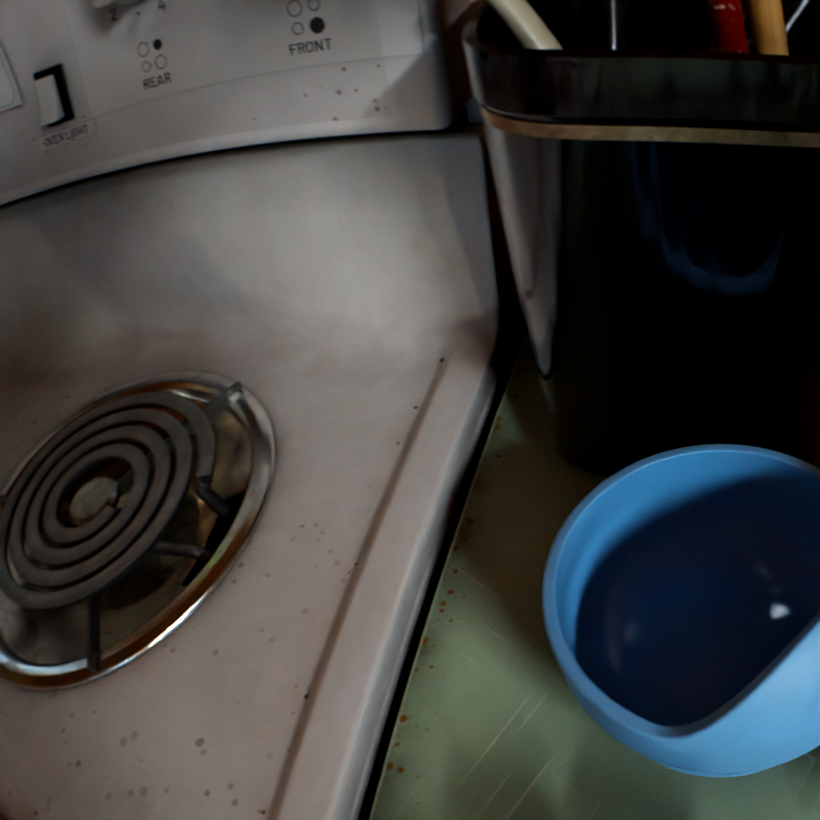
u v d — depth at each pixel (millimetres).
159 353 364
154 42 226
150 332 364
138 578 318
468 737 265
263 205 322
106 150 264
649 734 209
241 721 255
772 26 224
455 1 249
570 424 307
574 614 262
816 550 287
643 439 307
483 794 254
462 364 353
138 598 312
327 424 338
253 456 321
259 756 249
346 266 344
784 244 226
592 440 311
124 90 241
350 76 252
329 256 341
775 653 275
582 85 181
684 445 310
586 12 268
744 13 266
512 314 381
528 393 361
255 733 253
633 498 275
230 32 230
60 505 295
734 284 240
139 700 256
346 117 266
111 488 299
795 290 242
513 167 210
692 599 287
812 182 208
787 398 287
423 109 264
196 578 284
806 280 239
